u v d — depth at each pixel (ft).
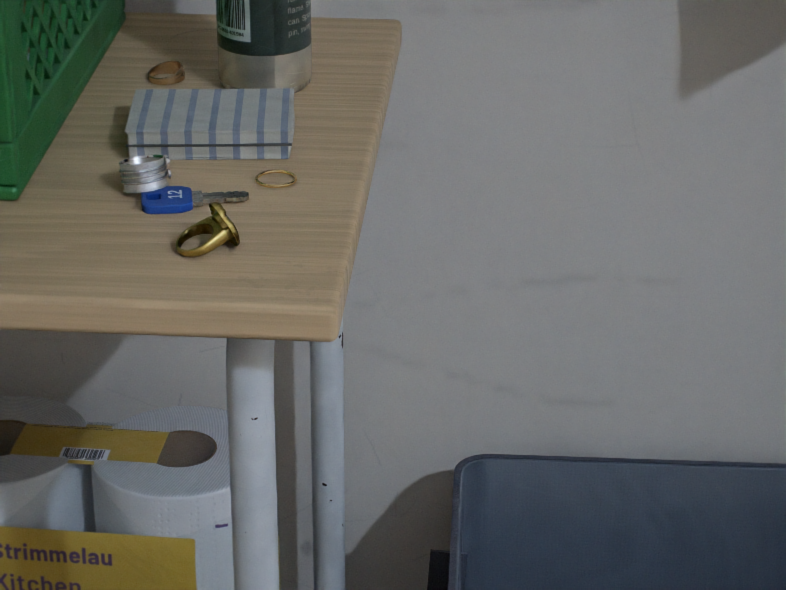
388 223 4.007
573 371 4.136
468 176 3.944
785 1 3.724
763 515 4.103
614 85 3.830
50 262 2.685
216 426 3.833
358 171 3.002
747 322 4.050
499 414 4.199
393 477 4.295
